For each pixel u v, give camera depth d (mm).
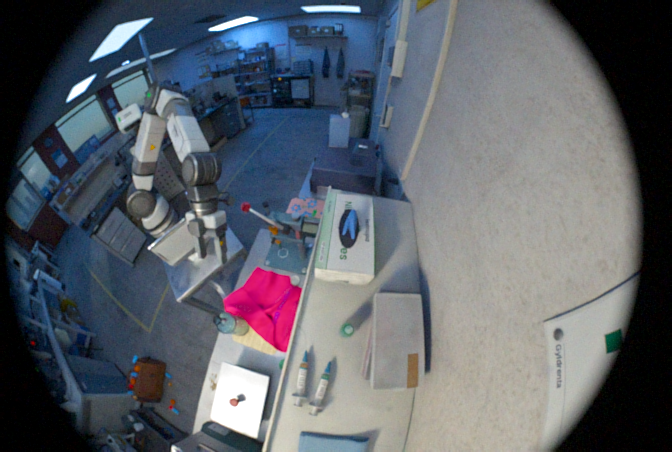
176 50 2860
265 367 515
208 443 227
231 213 2049
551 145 80
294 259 764
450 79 275
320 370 280
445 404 155
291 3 1625
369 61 3238
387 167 993
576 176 55
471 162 239
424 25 340
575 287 51
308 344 310
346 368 282
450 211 305
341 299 366
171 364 1007
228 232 827
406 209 520
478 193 220
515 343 99
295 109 4247
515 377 78
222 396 367
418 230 457
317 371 278
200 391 923
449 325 233
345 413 227
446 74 288
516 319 111
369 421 214
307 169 2547
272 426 203
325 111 4124
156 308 1295
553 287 75
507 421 54
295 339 315
